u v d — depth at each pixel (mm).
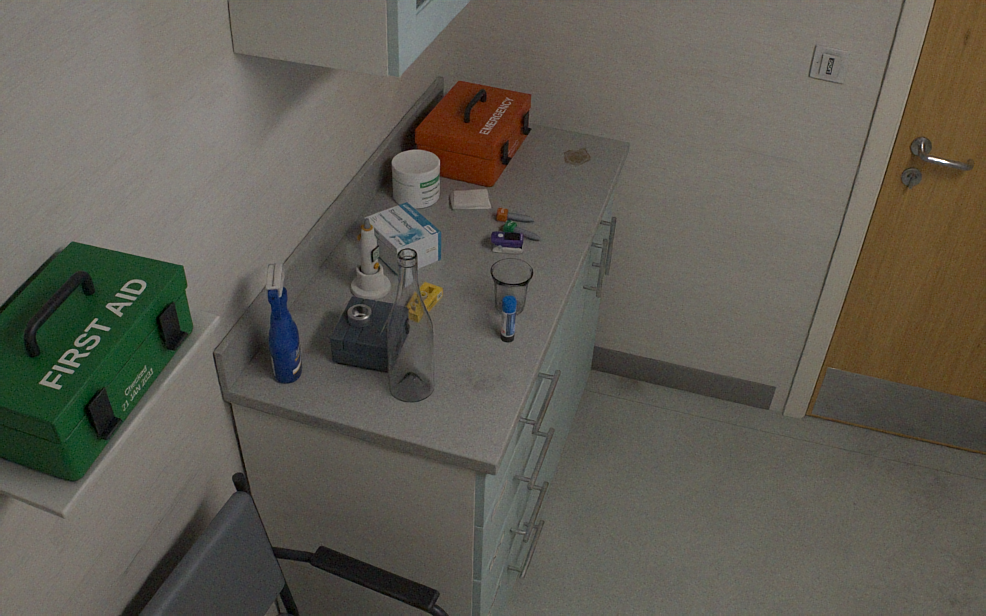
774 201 2486
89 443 967
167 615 1375
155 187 1324
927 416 2758
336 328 1691
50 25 1028
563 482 2664
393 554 1822
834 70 2208
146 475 1459
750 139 2400
